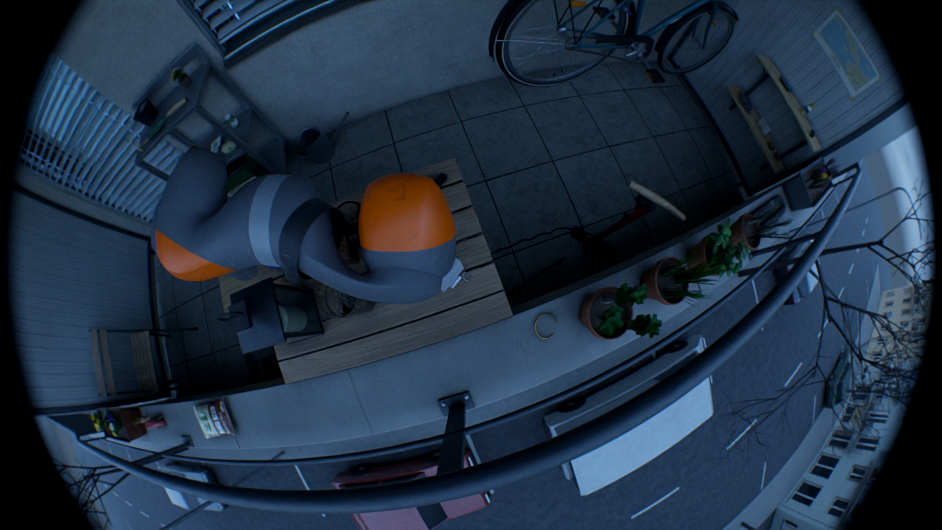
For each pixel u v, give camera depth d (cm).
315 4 77.7
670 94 169.0
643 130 161.1
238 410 63.5
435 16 106.7
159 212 27.4
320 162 153.0
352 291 35.0
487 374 67.4
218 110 97.8
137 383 90.8
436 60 136.4
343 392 66.1
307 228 31.7
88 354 53.5
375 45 112.1
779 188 78.4
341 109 145.5
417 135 158.5
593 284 71.3
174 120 63.6
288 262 33.3
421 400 66.1
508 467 30.1
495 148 156.6
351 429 64.2
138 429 51.6
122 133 62.1
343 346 65.9
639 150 158.1
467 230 71.3
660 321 48.4
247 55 78.5
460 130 158.8
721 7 75.0
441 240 35.8
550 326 69.5
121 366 81.3
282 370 64.3
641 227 148.9
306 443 62.7
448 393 66.5
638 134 160.3
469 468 31.5
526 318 69.8
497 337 69.0
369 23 98.1
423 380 67.0
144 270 129.2
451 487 29.3
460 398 65.7
